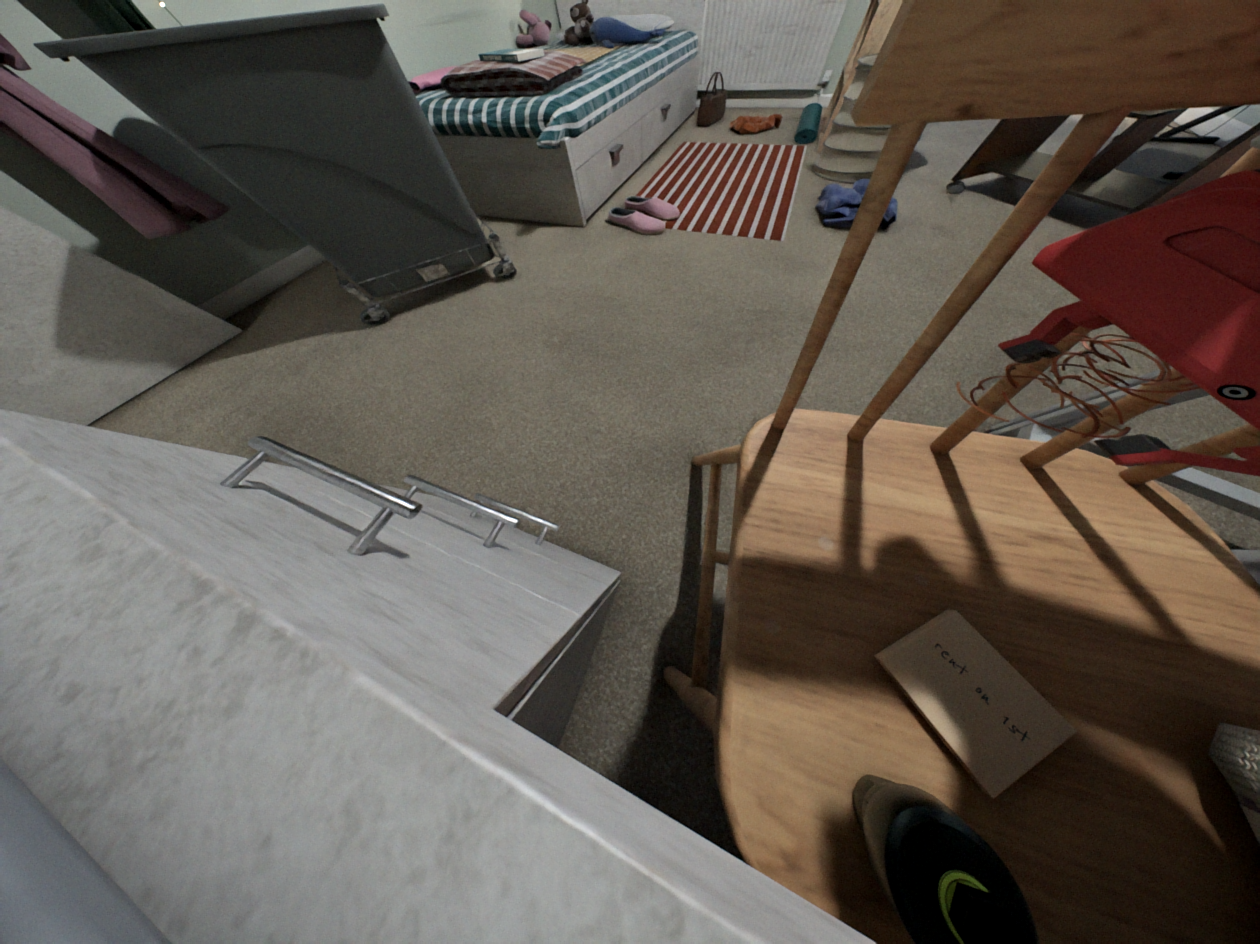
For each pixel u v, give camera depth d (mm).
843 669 259
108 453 232
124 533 121
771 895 71
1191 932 182
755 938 62
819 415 403
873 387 879
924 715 236
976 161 1401
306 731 84
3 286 808
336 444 889
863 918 192
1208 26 142
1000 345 223
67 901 63
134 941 61
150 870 72
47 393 912
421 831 73
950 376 884
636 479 767
